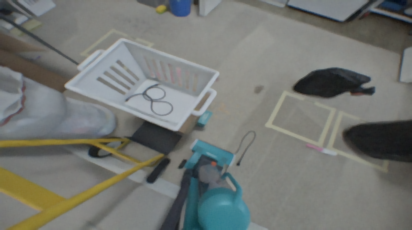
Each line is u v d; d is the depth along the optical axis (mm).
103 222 323
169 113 485
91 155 554
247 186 705
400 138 578
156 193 552
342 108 879
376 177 750
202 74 369
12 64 577
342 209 691
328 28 1113
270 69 953
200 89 457
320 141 800
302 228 657
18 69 602
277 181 720
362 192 722
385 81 965
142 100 502
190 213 263
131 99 501
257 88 897
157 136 760
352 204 701
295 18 1133
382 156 675
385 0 1057
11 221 248
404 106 906
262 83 912
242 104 855
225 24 1074
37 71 662
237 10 1132
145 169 709
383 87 948
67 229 274
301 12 1161
